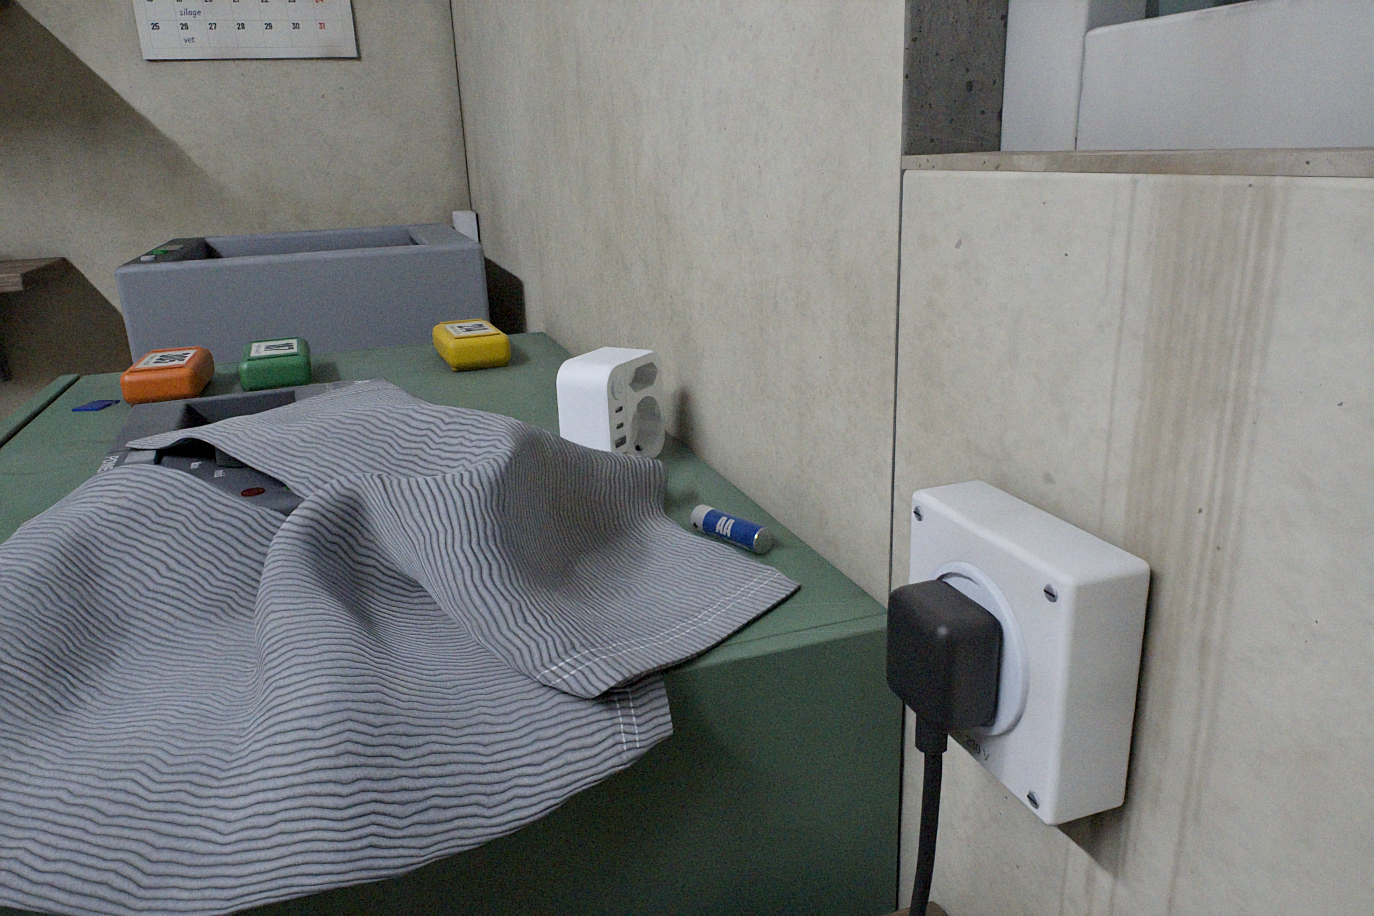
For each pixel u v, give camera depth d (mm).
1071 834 341
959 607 308
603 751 366
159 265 1073
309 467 486
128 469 470
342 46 1500
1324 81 266
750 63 508
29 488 656
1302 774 249
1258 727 260
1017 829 372
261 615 383
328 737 335
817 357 480
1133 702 296
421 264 1158
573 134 892
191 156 1482
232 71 1469
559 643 378
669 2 610
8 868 309
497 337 954
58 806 325
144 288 1072
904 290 397
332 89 1518
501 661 401
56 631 396
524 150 1126
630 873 416
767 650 409
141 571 438
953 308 366
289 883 316
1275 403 242
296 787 327
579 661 374
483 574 389
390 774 337
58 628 398
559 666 373
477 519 403
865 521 455
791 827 438
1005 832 380
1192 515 271
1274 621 251
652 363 650
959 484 351
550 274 1079
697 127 593
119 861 316
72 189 1444
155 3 1411
